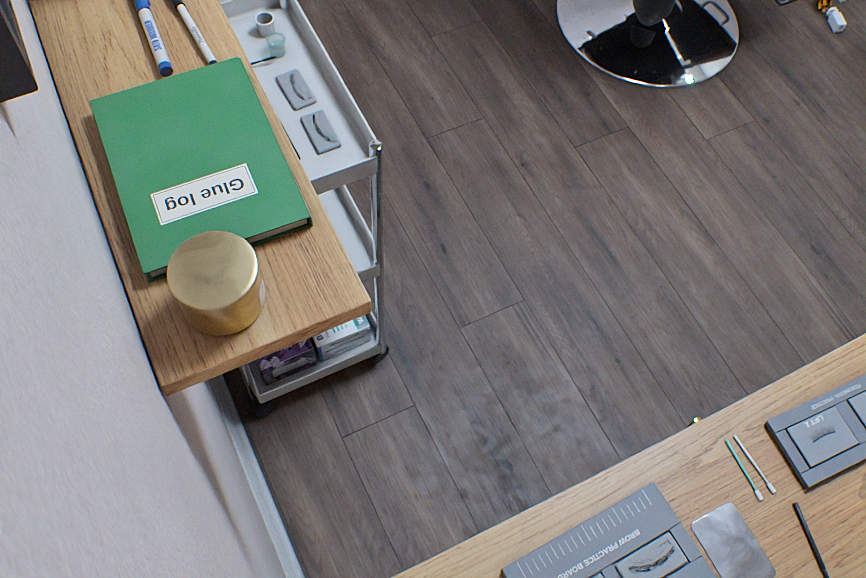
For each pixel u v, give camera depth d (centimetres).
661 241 216.2
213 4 88.7
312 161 130.4
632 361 198.8
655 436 189.8
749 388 196.8
